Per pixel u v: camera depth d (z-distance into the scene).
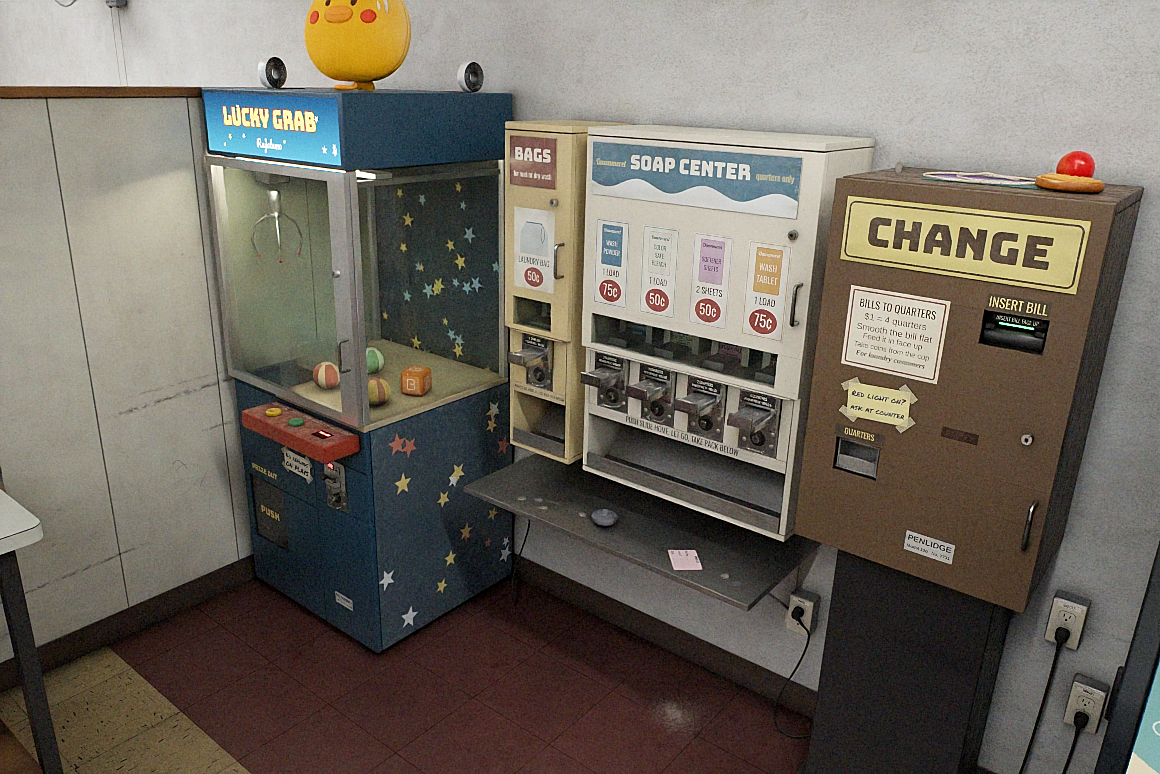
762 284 2.025
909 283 1.712
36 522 1.860
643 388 2.213
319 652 2.823
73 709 2.534
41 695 1.983
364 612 2.766
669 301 2.200
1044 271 1.552
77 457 2.622
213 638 2.877
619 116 2.507
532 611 3.074
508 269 2.527
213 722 2.503
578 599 3.094
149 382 2.749
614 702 2.631
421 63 2.959
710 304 2.127
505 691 2.667
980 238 1.607
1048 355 1.583
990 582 1.751
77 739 2.420
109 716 2.512
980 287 1.630
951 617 1.936
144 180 2.596
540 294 2.471
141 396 2.738
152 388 2.761
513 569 3.281
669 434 2.327
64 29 4.569
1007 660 2.163
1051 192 1.590
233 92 2.519
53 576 2.642
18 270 2.381
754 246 2.014
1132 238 1.779
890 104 2.025
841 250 1.781
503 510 3.124
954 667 1.960
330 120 2.267
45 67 4.823
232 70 3.676
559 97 2.625
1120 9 1.703
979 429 1.693
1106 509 1.937
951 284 1.662
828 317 1.836
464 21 2.792
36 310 2.440
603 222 2.272
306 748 2.416
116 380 2.664
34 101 2.319
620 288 2.288
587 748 2.446
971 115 1.921
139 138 2.557
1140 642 1.183
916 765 2.081
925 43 1.945
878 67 2.022
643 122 2.461
